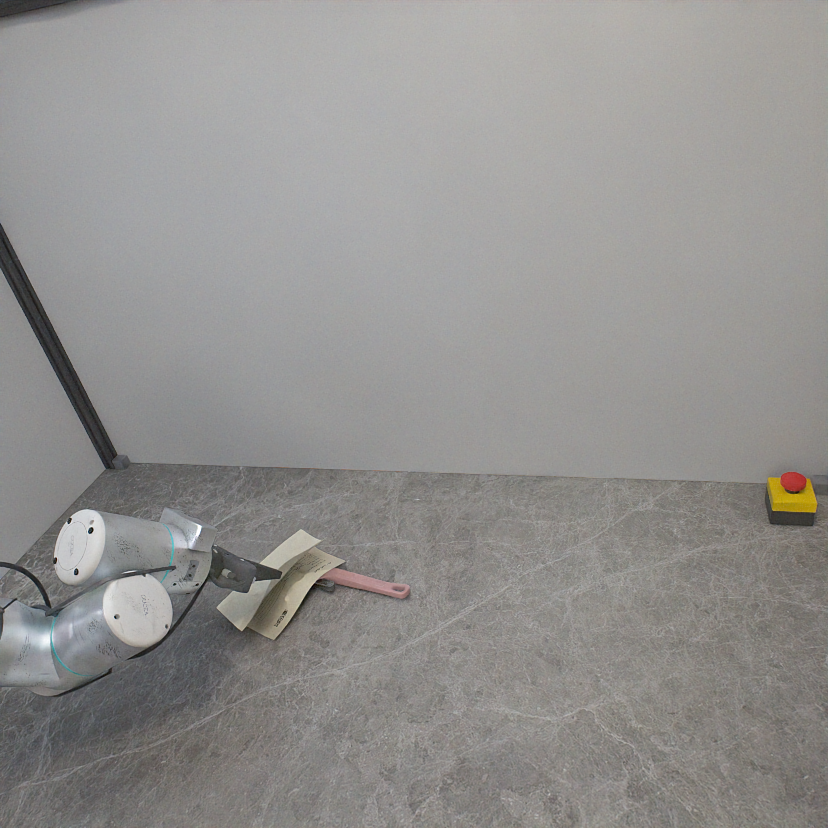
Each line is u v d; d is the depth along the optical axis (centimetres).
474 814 90.7
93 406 168.4
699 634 107.1
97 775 104.8
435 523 138.3
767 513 125.4
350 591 127.1
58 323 155.6
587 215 111.8
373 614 121.6
